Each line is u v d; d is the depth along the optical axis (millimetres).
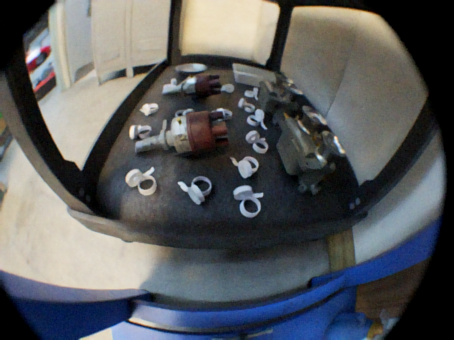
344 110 343
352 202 287
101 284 296
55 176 111
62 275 253
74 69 1101
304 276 366
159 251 395
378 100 168
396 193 144
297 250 419
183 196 298
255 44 1117
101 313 87
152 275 352
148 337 123
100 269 324
